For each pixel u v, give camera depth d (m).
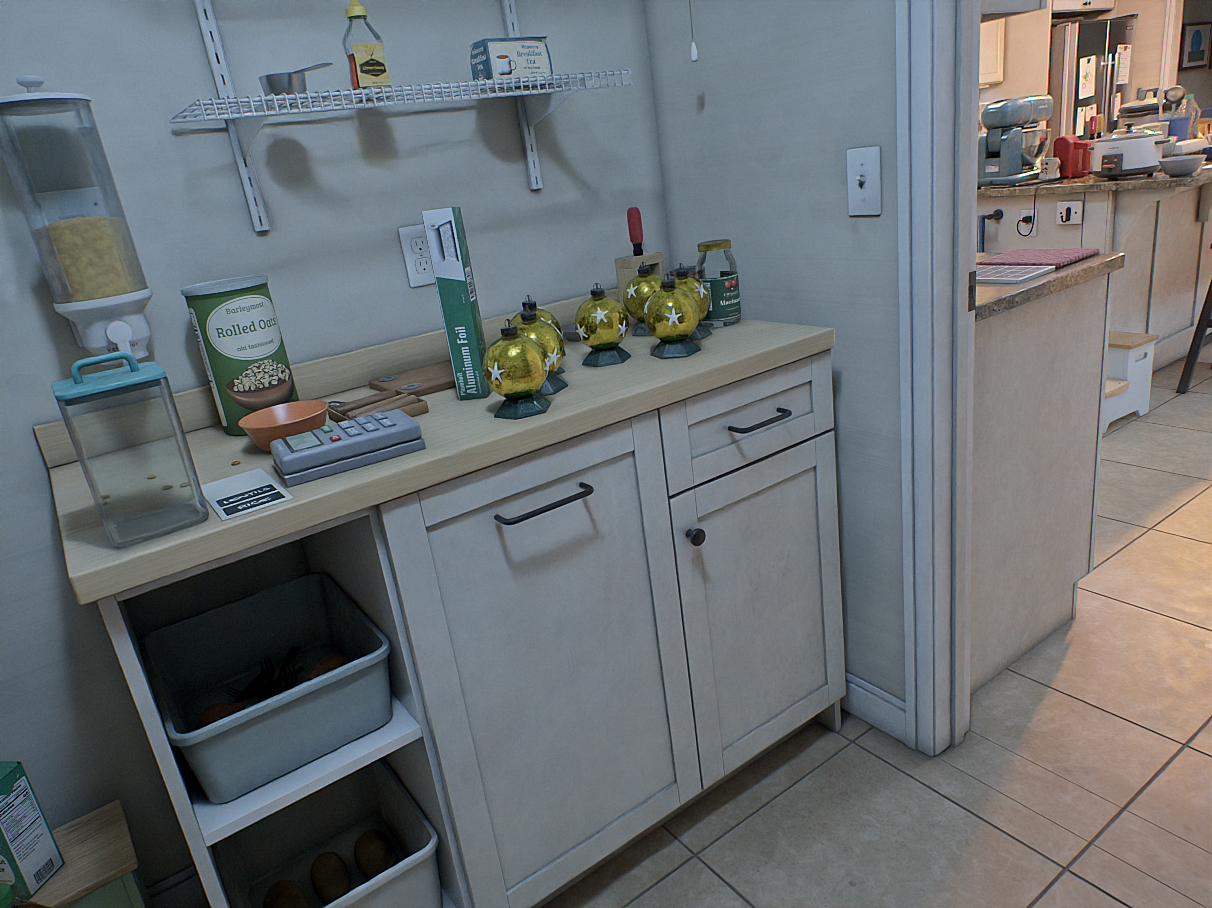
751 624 1.589
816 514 1.636
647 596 1.418
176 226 1.372
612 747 1.440
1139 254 3.599
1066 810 1.570
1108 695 1.852
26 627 1.363
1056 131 6.472
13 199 1.245
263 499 1.045
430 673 1.193
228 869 1.386
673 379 1.340
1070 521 2.026
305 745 1.164
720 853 1.579
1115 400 3.251
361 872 1.494
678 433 1.377
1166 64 6.751
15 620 1.353
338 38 1.458
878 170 1.438
